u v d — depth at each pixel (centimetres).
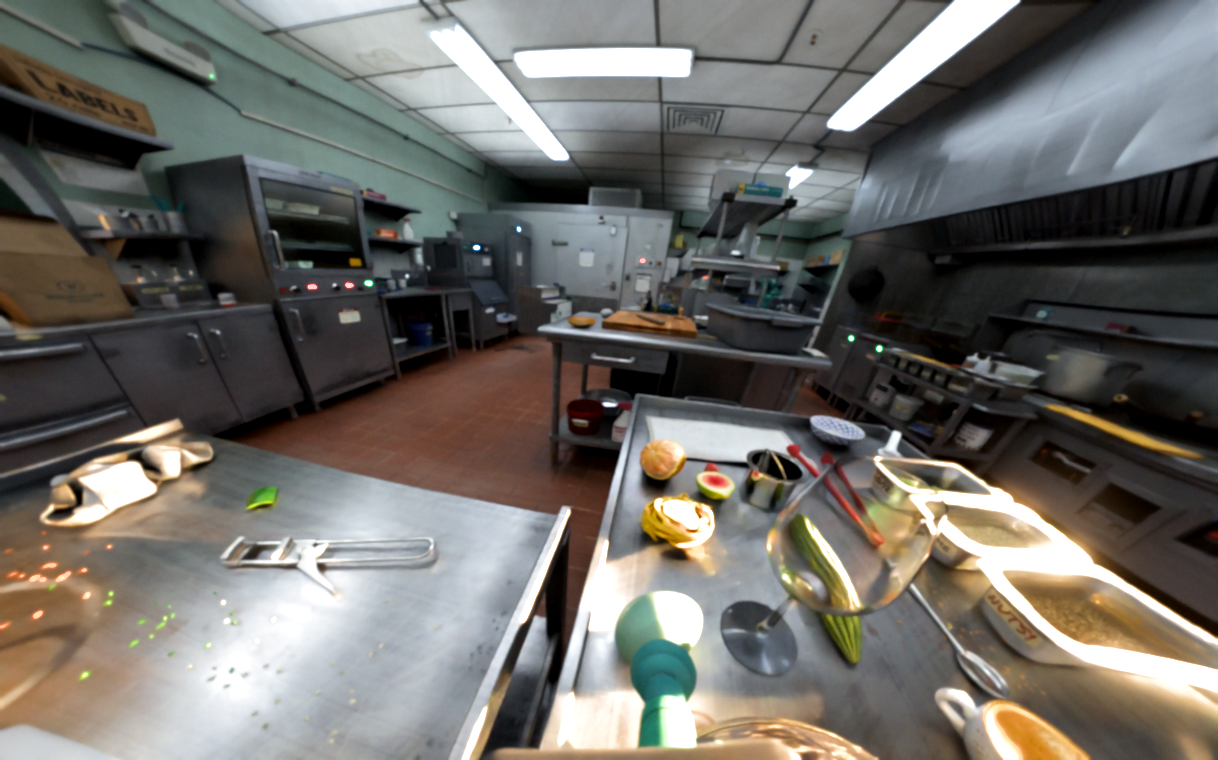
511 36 159.0
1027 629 21.8
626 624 21.7
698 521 34.0
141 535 25.2
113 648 16.9
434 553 29.5
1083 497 99.6
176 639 18.1
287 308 159.0
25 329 79.0
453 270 340.8
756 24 135.2
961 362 186.7
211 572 23.5
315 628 21.1
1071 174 101.4
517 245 403.0
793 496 44.6
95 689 15.1
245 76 144.4
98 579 20.7
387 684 18.6
